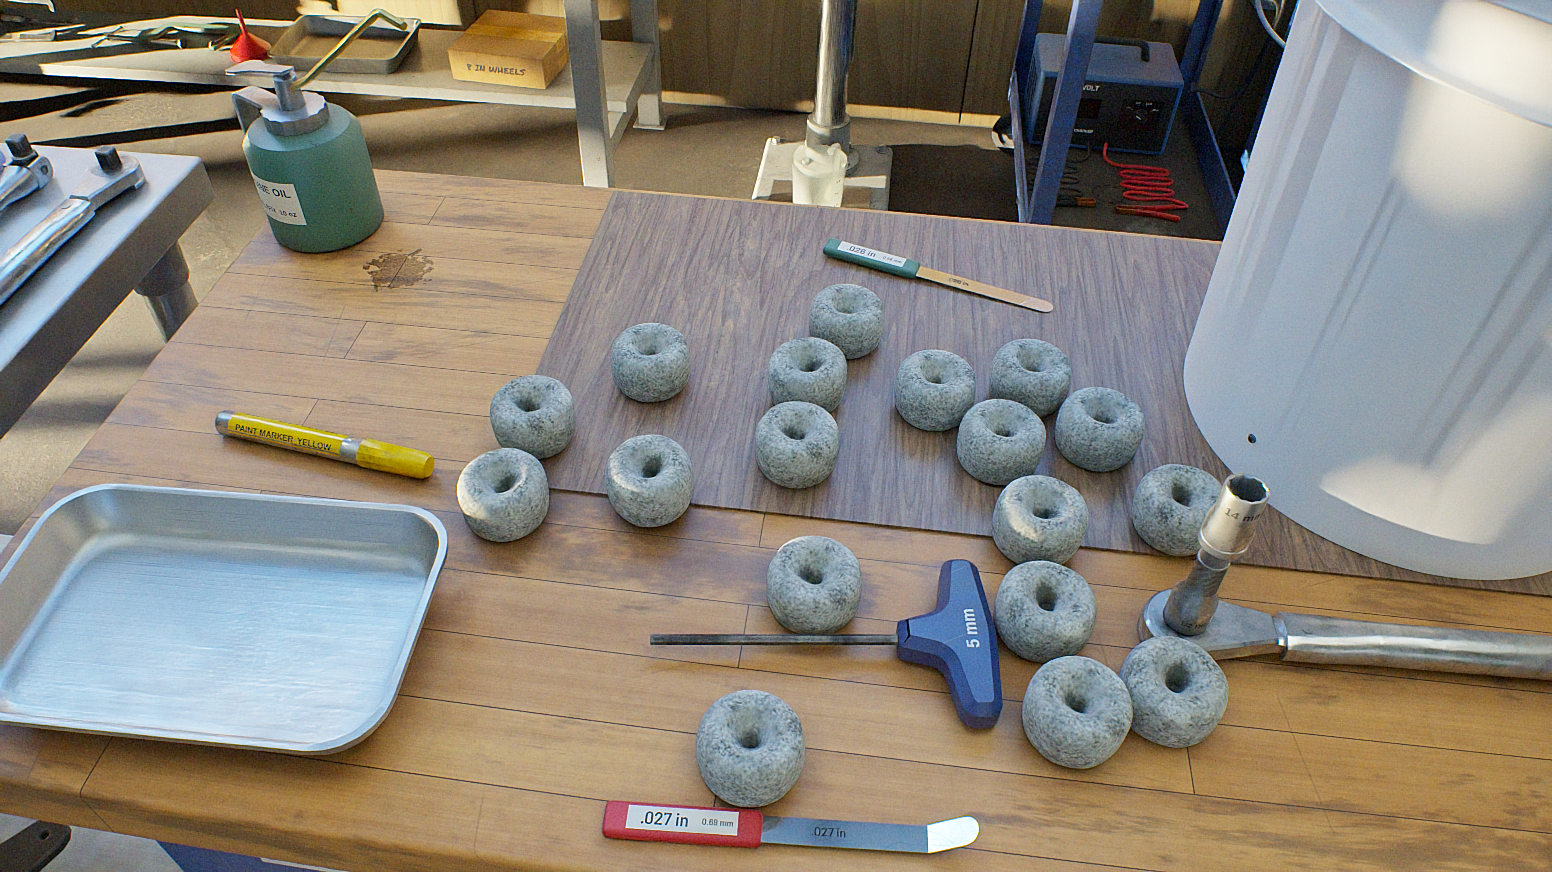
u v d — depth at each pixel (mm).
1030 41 2422
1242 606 571
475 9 2606
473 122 2647
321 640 537
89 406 1907
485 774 497
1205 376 651
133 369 1979
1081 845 476
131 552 574
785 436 610
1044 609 552
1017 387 650
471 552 590
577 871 466
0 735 505
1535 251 443
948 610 541
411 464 617
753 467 636
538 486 586
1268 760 506
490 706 522
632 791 492
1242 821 484
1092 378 697
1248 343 596
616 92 2306
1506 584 580
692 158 2535
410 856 478
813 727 517
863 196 2329
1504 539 555
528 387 637
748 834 471
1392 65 455
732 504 615
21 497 1749
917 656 534
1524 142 422
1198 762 506
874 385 689
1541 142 417
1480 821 484
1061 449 640
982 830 481
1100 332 731
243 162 2505
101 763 496
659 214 825
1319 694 533
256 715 506
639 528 604
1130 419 622
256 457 639
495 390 684
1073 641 526
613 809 478
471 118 2661
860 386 688
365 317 735
